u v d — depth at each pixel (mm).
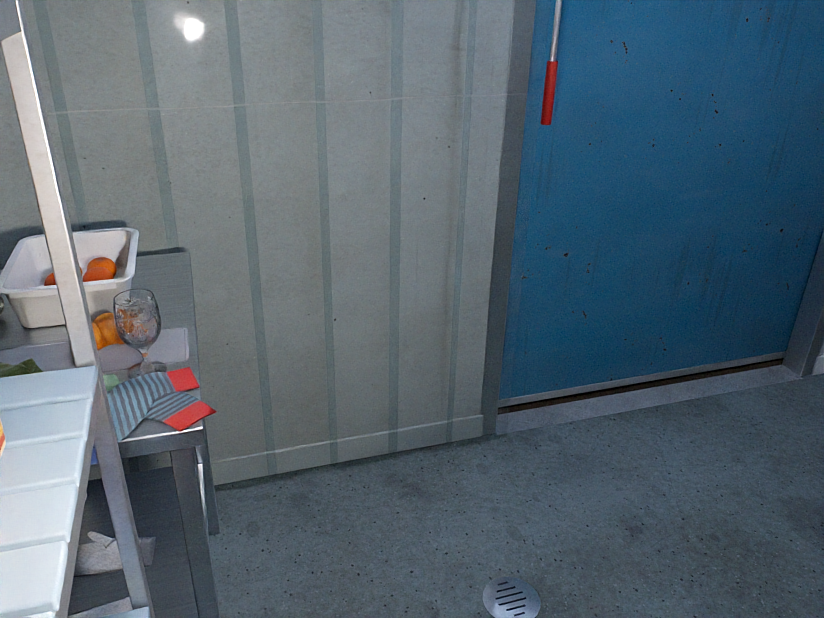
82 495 668
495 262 2099
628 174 2238
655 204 2322
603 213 2275
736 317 2671
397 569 1856
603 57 2033
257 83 1678
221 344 1954
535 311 2370
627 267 2405
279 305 1955
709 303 2596
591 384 2599
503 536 1969
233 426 2085
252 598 1765
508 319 2351
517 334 2391
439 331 2157
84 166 1644
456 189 1959
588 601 1770
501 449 2324
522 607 1750
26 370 1114
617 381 2631
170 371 1140
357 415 2204
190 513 1083
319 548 1919
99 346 1192
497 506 2078
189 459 1039
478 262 2088
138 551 973
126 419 1014
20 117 691
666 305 2536
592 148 2156
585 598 1778
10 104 1542
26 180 1619
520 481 2180
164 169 1700
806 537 1979
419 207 1949
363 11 1677
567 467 2244
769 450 2336
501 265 2110
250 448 2139
